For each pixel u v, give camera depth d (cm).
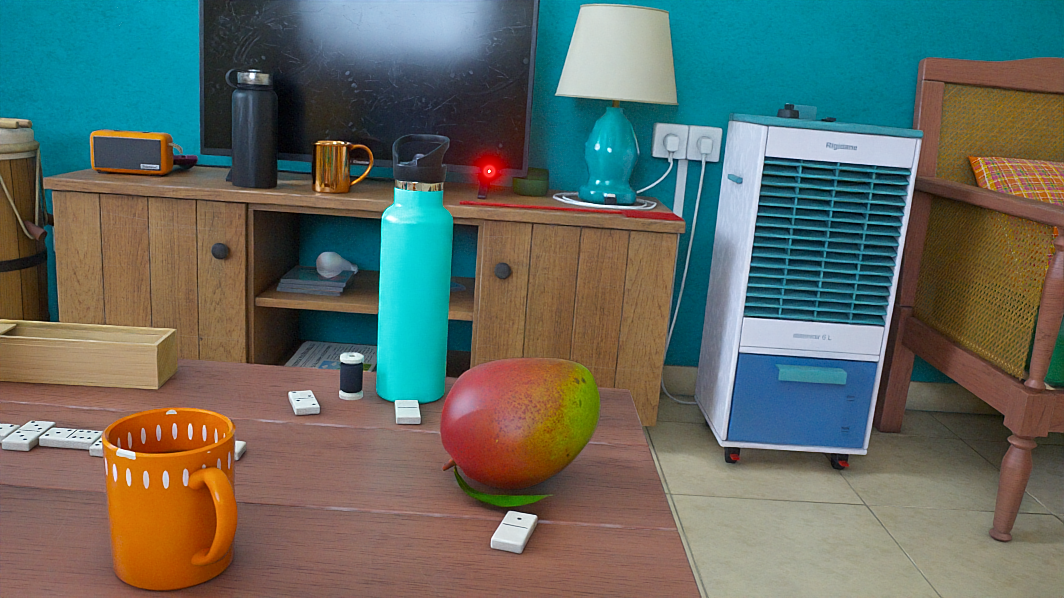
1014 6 207.8
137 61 208.7
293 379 95.0
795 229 175.7
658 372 184.5
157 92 210.5
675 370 228.8
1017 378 162.6
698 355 228.6
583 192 194.5
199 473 53.0
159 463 52.2
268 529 63.4
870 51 210.2
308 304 183.3
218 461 54.7
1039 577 149.6
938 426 221.7
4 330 89.6
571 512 69.7
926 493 181.0
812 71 211.2
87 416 80.7
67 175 176.9
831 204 171.7
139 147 182.1
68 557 57.5
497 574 60.0
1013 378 162.4
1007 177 197.4
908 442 209.1
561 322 181.6
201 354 182.4
